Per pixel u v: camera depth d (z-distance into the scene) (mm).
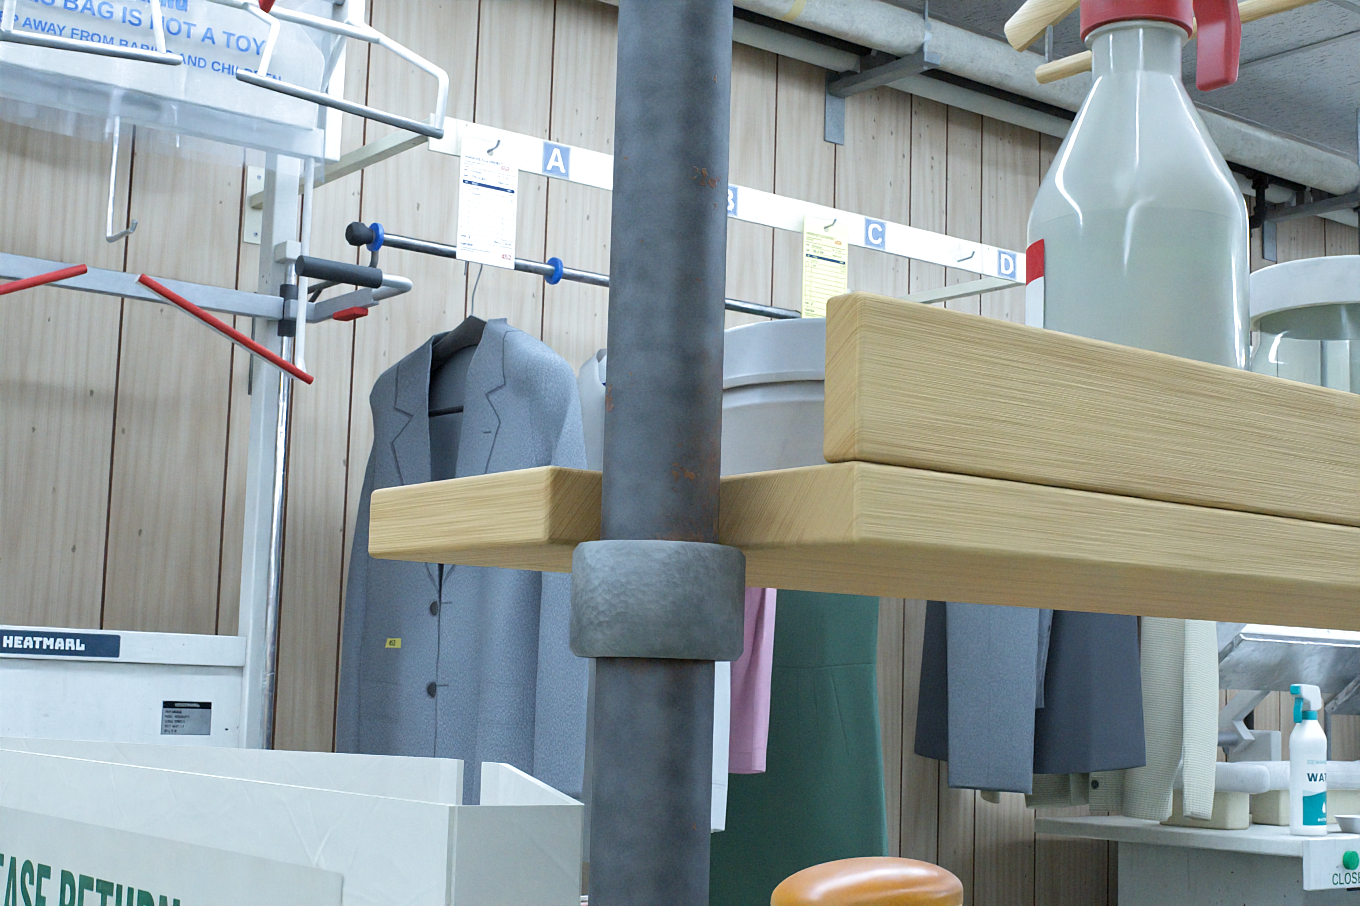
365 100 3096
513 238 2571
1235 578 487
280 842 512
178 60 2143
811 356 483
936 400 425
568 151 2656
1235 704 4121
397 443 2830
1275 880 3607
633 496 420
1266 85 4279
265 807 521
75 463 2754
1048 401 447
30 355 2726
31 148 2750
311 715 2952
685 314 424
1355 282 635
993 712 3341
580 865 467
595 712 422
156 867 574
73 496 2749
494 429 2629
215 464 2887
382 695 2796
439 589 2807
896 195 3817
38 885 652
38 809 660
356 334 3051
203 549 2865
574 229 3329
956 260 3114
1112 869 4058
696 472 422
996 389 437
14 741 844
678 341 423
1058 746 3335
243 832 531
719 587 416
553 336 3284
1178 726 3367
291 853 507
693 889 413
